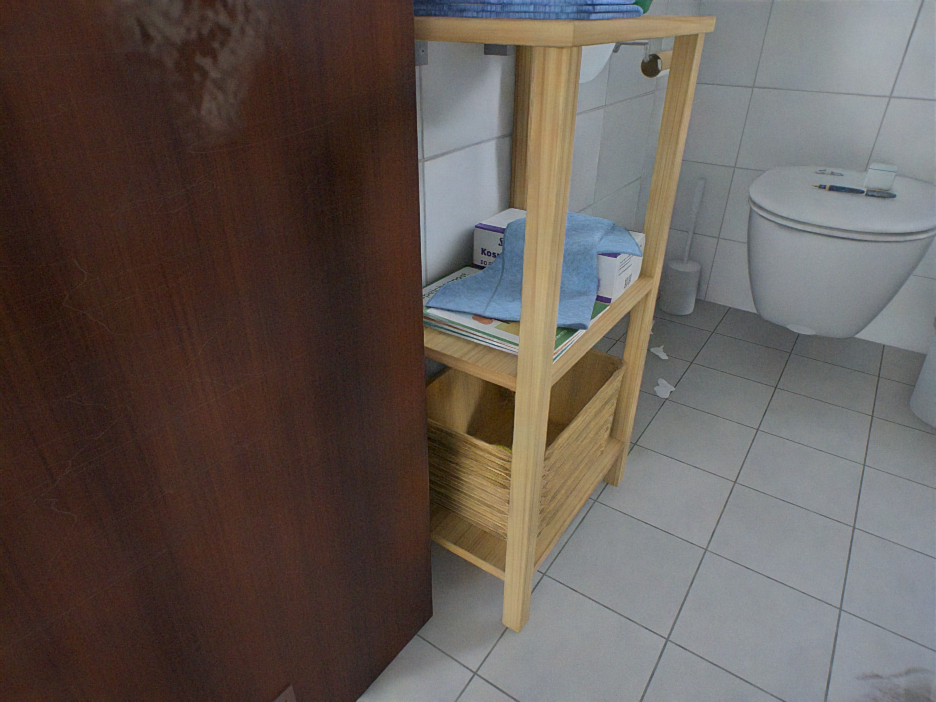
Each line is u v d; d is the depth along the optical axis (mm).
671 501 1103
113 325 373
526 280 604
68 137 323
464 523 907
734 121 1602
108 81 330
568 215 904
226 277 428
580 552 999
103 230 351
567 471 892
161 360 407
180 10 349
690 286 1723
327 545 622
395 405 644
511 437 1078
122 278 369
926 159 1407
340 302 528
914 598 925
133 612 451
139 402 403
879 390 1426
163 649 486
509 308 784
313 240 482
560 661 833
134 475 417
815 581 952
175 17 348
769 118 1554
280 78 414
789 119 1530
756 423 1310
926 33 1319
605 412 954
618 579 953
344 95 463
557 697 790
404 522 735
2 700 389
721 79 1579
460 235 923
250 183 420
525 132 939
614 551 1001
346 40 449
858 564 981
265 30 395
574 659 836
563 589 936
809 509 1088
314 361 525
